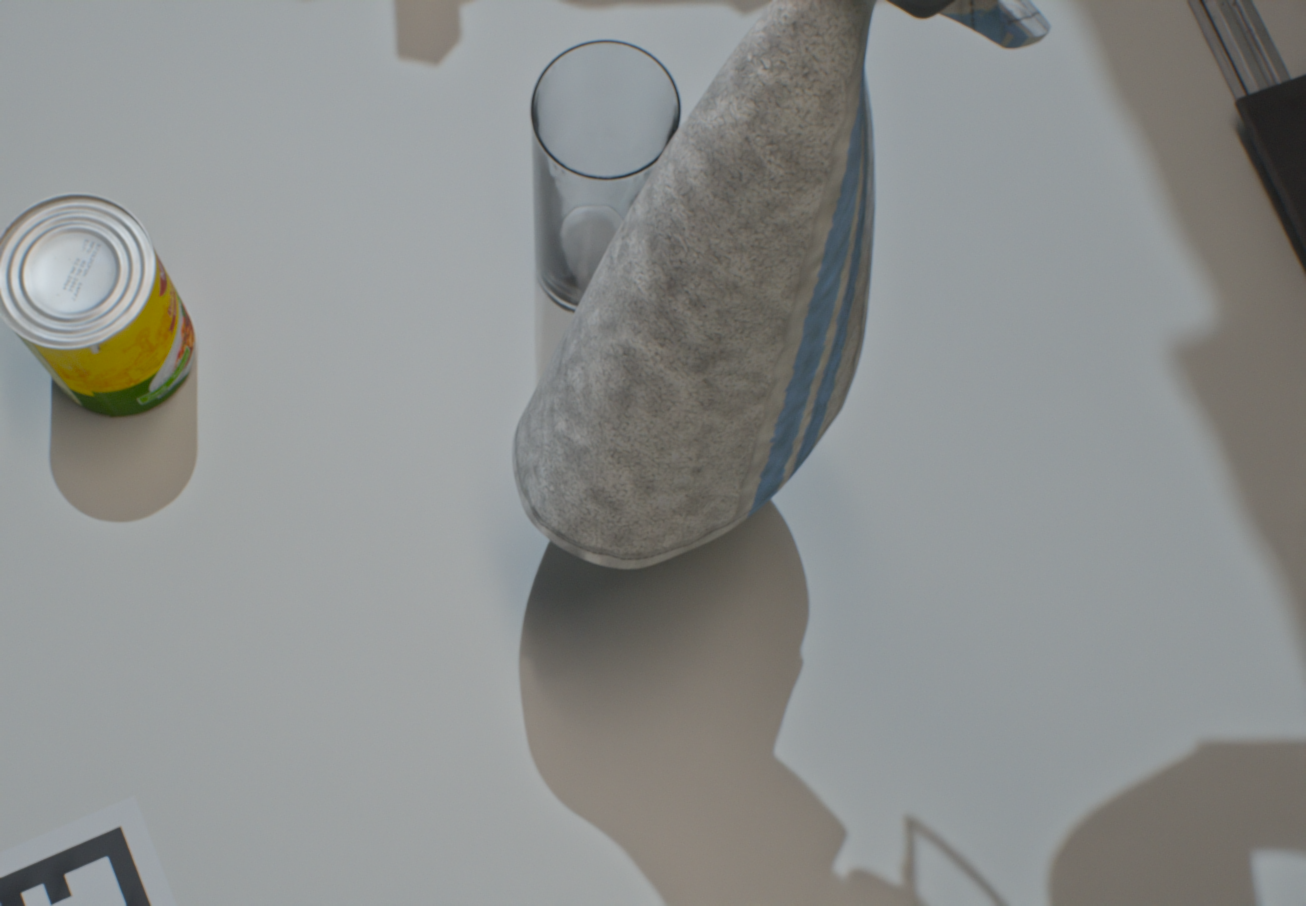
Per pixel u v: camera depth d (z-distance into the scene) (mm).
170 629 826
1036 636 818
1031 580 824
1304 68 873
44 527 837
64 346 750
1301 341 845
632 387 574
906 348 847
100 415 846
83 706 819
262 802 809
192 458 842
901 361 846
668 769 809
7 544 835
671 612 823
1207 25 870
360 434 843
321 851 804
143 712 818
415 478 838
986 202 861
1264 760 805
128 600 829
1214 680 813
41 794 811
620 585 826
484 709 816
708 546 829
